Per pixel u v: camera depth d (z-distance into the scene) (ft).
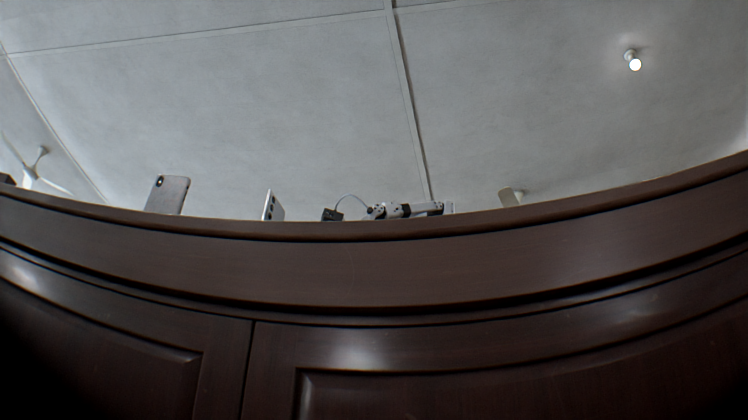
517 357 1.215
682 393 0.890
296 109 10.961
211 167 12.344
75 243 1.655
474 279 1.462
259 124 11.283
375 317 1.434
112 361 1.186
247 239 1.714
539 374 1.140
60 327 1.271
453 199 12.751
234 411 1.083
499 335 1.305
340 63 10.208
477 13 9.513
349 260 1.600
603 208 1.588
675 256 1.326
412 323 1.397
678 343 1.069
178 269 1.579
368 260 1.592
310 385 1.203
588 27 9.668
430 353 1.285
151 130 11.678
